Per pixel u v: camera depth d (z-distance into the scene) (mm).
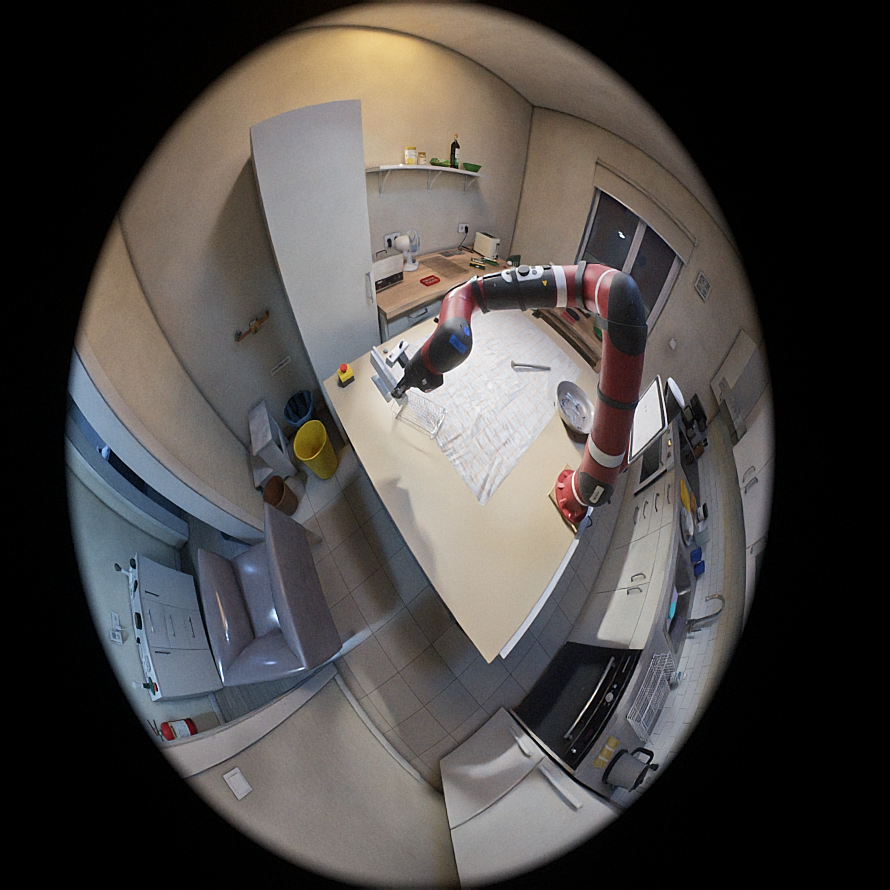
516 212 1807
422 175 1057
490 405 967
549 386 1046
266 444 1236
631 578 763
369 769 477
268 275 918
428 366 508
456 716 900
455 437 888
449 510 757
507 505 762
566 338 2243
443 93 503
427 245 1580
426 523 736
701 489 574
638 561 800
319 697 697
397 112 571
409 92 454
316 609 846
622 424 284
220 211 414
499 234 1950
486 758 533
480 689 990
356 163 525
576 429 851
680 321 692
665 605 369
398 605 1276
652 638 325
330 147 405
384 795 347
